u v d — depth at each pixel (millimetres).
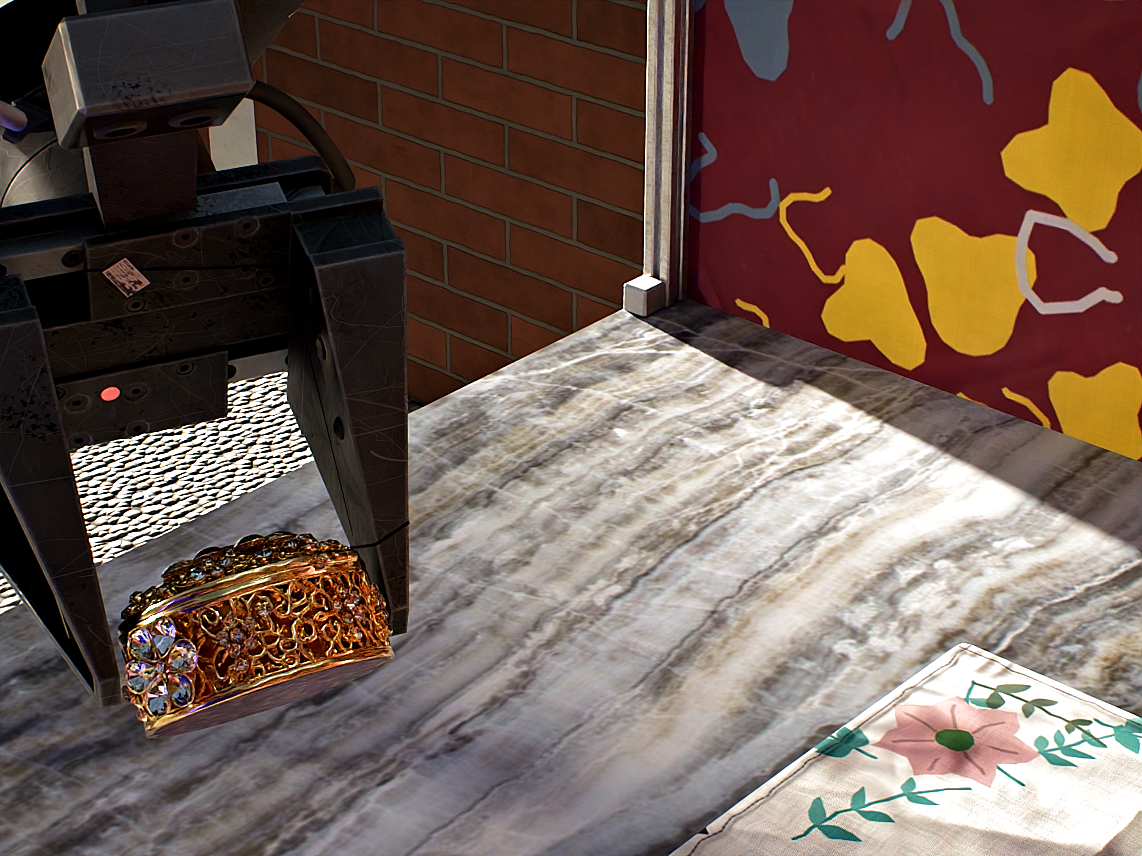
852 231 1249
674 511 1128
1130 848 890
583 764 941
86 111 504
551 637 1027
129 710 976
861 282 1258
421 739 957
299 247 571
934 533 1109
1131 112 1102
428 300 2851
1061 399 1194
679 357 1283
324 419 583
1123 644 1021
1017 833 899
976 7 1141
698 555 1090
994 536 1106
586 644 1021
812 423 1212
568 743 954
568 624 1036
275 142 2950
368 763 942
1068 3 1104
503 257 2723
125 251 558
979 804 916
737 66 1262
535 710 976
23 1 631
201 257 570
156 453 2828
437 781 931
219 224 564
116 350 585
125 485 2756
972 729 962
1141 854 887
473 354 2829
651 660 1010
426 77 2701
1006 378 1214
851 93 1215
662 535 1107
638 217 2541
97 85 504
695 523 1118
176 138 553
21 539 569
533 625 1035
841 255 1261
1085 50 1107
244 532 1110
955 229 1200
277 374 3025
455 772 936
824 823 905
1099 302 1155
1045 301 1178
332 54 2806
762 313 1317
